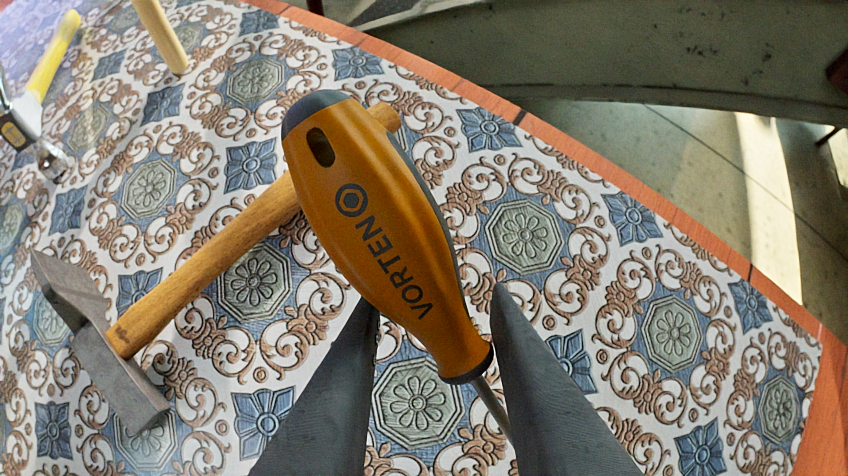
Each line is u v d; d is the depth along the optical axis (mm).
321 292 261
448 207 287
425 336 112
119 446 212
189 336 246
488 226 282
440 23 834
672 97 617
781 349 248
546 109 1367
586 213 289
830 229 1236
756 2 402
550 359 93
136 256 266
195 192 288
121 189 288
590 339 253
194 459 214
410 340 251
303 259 270
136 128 313
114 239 271
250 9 377
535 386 86
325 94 100
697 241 285
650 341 252
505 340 107
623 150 1314
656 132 1359
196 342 244
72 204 282
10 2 453
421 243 101
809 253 1185
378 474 218
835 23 330
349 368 93
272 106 321
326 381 88
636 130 1355
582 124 1349
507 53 807
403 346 250
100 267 261
